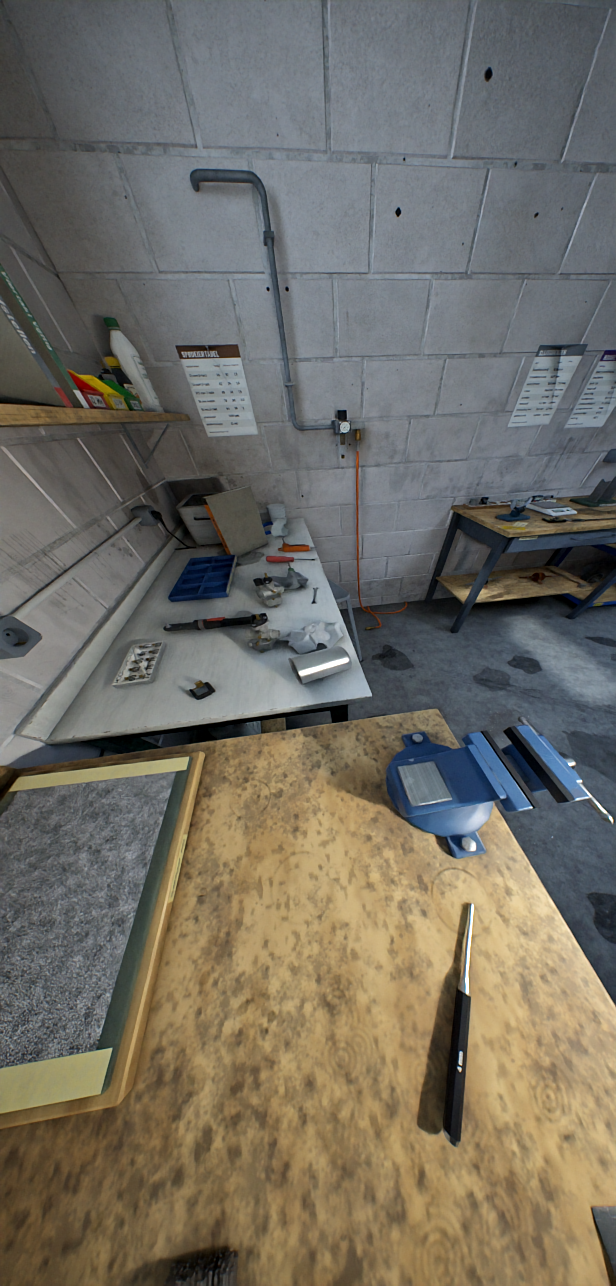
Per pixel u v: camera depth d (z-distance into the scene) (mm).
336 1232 176
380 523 1607
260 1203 183
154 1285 166
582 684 1510
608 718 1342
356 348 1005
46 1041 221
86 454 758
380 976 255
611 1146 193
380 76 644
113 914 277
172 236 771
